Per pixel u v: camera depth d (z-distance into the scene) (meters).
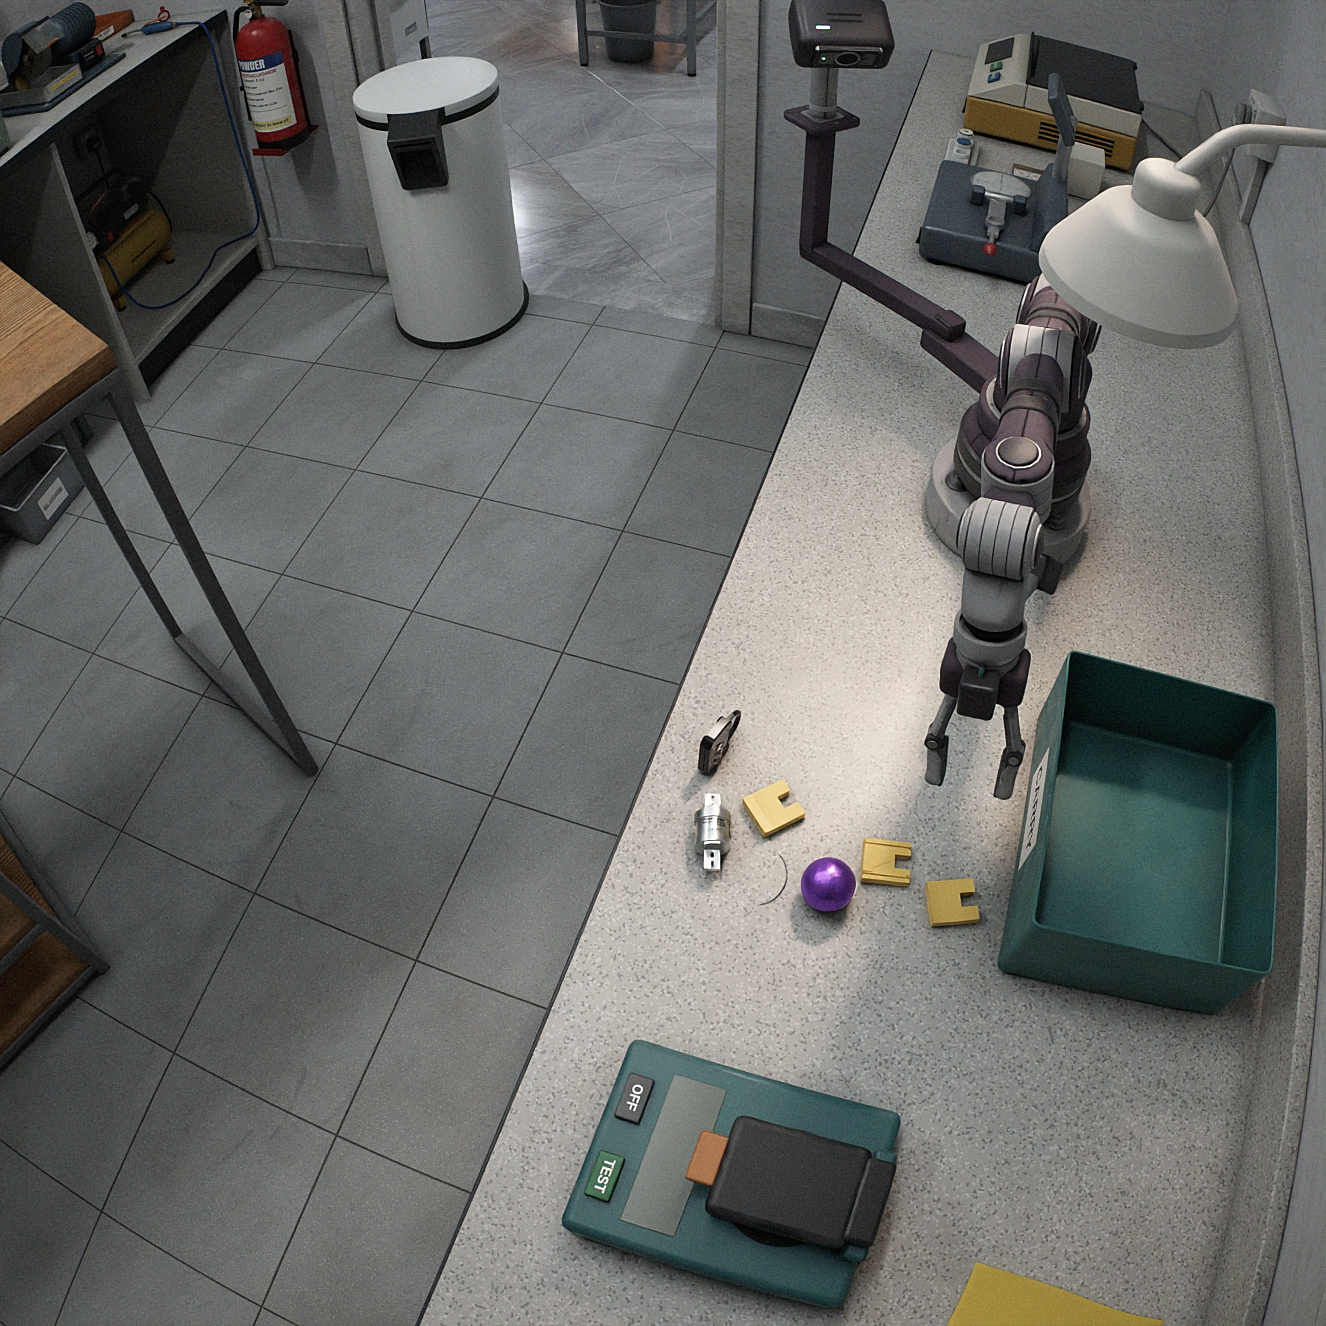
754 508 1.060
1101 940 0.676
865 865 0.815
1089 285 0.586
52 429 1.075
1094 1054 0.719
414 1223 1.391
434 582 2.136
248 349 2.656
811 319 2.498
